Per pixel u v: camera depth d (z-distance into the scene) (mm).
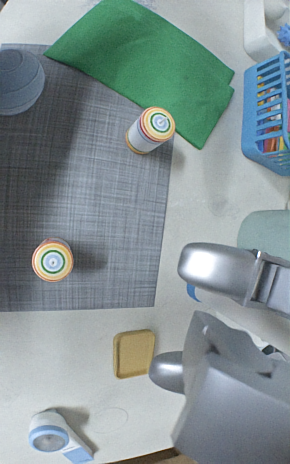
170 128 187
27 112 174
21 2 99
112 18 151
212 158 278
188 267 88
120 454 411
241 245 331
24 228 216
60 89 177
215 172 287
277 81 193
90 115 201
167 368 97
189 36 194
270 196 345
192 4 168
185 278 91
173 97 222
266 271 92
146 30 172
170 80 212
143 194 257
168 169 258
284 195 360
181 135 247
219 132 269
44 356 273
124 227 262
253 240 302
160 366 99
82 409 327
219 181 294
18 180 197
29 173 199
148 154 242
